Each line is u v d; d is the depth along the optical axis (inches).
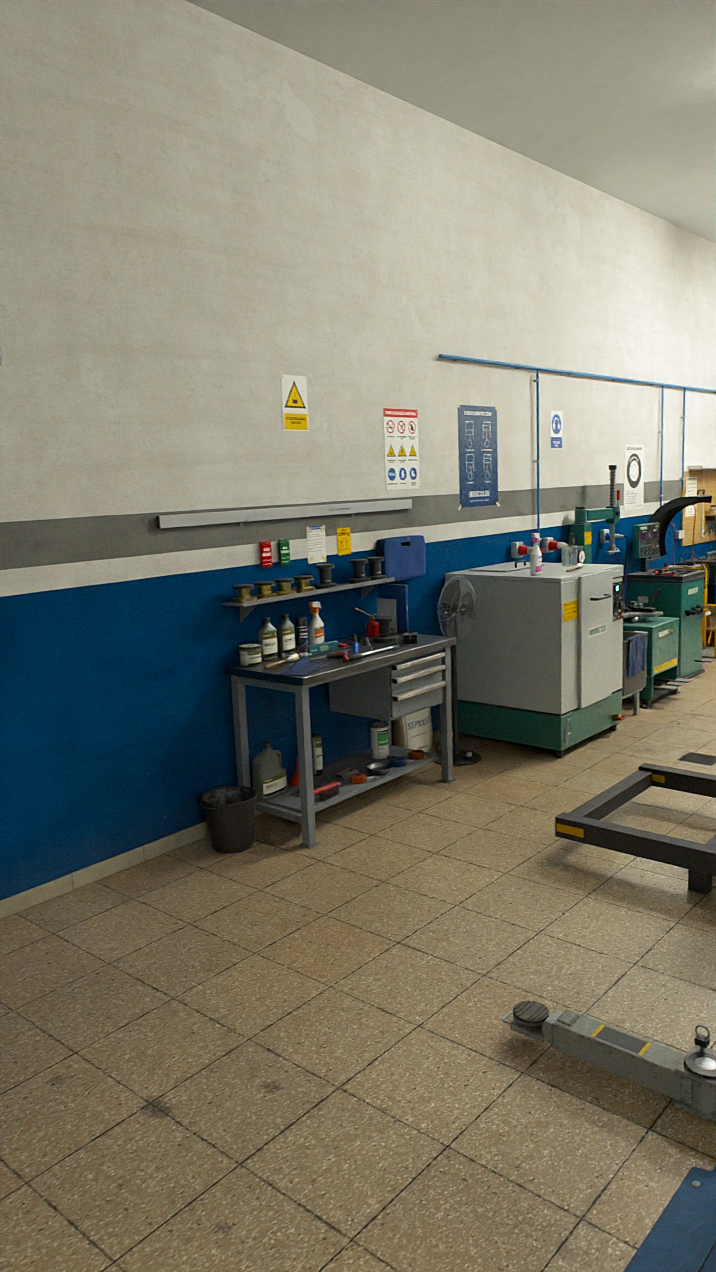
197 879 168.65
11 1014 127.22
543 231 271.25
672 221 335.47
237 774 192.68
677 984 127.82
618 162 269.05
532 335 271.17
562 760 229.83
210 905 157.92
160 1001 128.90
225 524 187.40
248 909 155.83
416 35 187.18
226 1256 85.72
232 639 191.29
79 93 155.59
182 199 173.16
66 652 162.03
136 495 170.54
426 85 211.08
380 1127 101.96
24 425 152.74
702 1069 100.71
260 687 198.46
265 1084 110.09
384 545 222.09
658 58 202.25
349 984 131.25
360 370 214.90
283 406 197.00
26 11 147.52
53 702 160.86
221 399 184.06
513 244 259.69
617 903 152.51
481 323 250.80
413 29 184.65
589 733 240.24
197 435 180.20
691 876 155.58
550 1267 83.09
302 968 136.11
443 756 216.31
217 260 180.56
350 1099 106.78
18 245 149.54
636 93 220.47
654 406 339.41
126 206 164.16
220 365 183.19
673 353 348.56
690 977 129.45
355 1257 85.02
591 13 181.22
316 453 205.92
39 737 159.33
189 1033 121.04
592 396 302.34
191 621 182.70
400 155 219.71
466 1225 88.13
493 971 133.12
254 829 192.08
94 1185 95.18
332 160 202.50
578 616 230.07
